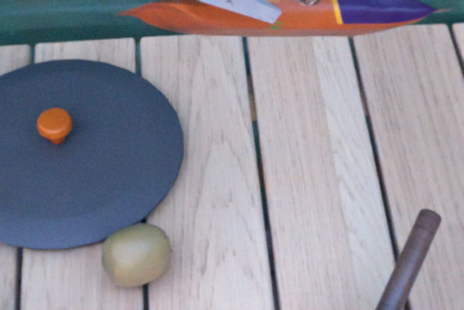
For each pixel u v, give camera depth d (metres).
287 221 0.802
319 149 0.849
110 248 0.733
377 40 0.931
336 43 0.928
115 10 1.229
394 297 0.699
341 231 0.796
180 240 0.790
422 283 0.766
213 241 0.790
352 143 0.853
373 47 0.925
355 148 0.850
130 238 0.732
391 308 0.695
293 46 0.925
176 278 0.768
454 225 0.800
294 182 0.827
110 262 0.733
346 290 0.762
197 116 0.871
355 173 0.833
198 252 0.783
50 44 0.925
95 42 0.927
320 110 0.876
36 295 0.756
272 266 1.605
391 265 0.776
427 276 0.770
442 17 1.266
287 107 0.878
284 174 0.832
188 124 0.865
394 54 0.920
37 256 0.779
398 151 0.848
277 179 0.829
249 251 0.784
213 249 0.785
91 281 0.765
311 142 0.853
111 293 0.759
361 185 0.825
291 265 0.776
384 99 0.885
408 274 0.707
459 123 0.868
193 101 0.881
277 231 0.796
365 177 0.830
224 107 0.877
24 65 0.908
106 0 1.225
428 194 0.820
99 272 0.770
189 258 0.780
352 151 0.848
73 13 1.228
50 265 0.774
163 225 0.799
